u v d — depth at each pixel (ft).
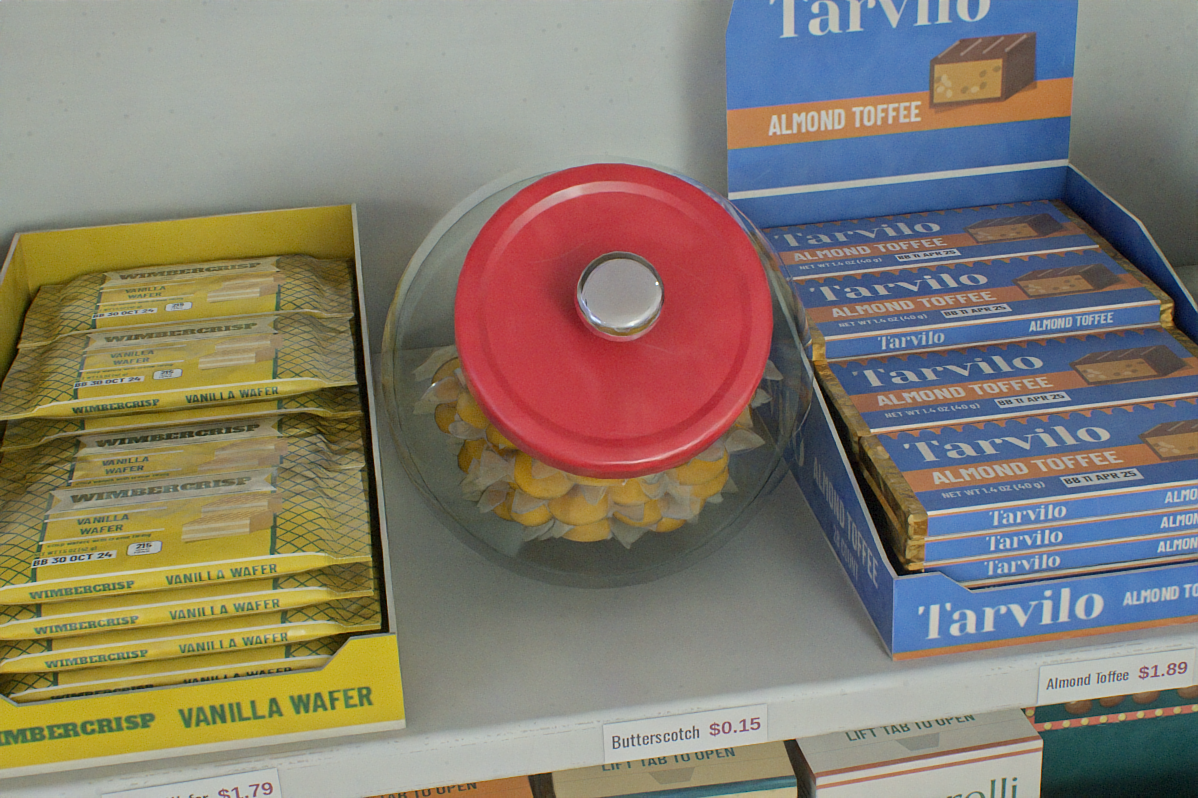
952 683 2.007
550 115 2.701
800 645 2.055
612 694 1.988
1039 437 2.110
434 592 2.188
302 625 1.909
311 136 2.658
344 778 1.935
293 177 2.679
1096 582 2.018
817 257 2.535
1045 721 3.157
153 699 1.896
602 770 2.794
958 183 2.670
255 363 2.265
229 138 2.641
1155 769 3.233
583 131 2.718
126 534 1.908
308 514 1.936
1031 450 2.084
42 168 2.618
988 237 2.571
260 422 2.212
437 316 2.801
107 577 1.855
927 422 2.154
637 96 2.709
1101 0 2.761
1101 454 2.068
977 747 2.803
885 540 2.058
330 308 2.452
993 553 2.003
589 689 1.999
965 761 2.799
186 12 2.560
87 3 2.535
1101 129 2.846
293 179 2.680
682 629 2.094
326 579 1.907
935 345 2.326
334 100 2.642
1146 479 2.014
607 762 1.977
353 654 1.907
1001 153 2.662
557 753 1.964
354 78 2.634
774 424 2.461
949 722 2.861
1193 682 2.058
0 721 1.881
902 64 2.583
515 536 2.295
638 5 2.654
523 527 2.314
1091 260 2.481
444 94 2.663
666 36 2.679
